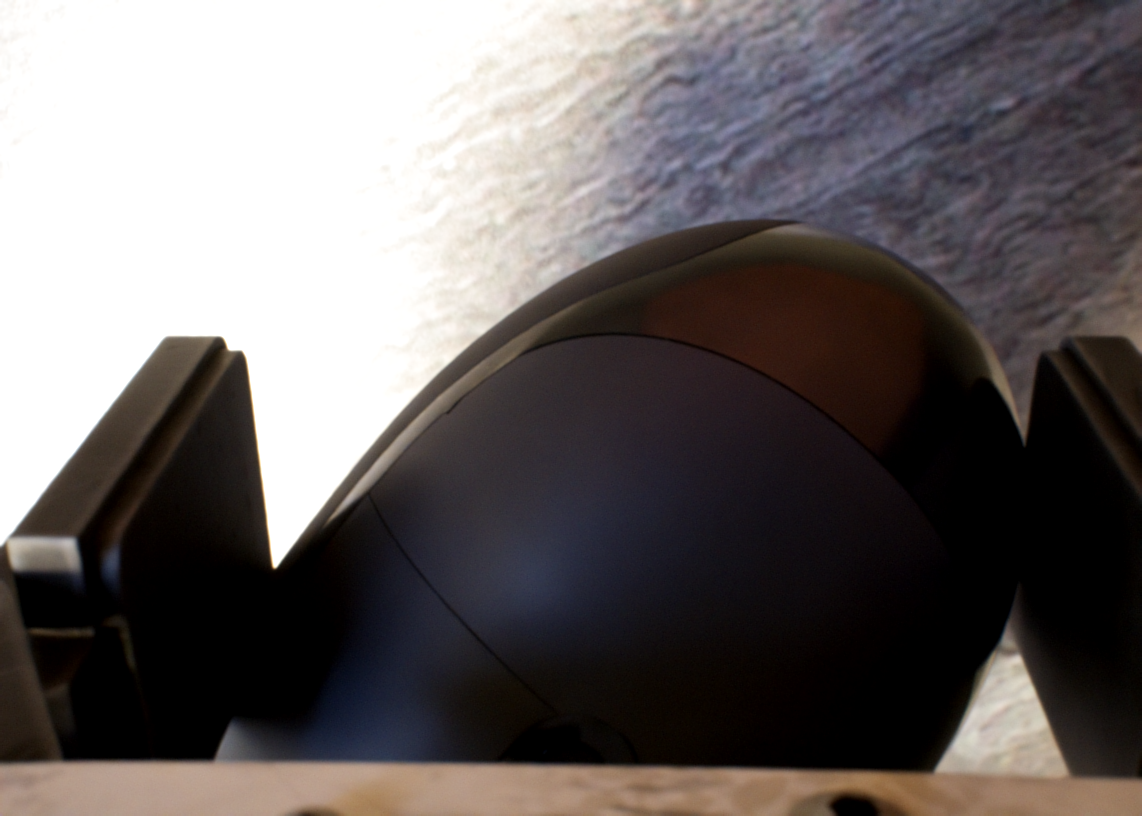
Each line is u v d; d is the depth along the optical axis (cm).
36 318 31.2
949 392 12.2
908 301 12.6
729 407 11.6
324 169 29.9
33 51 29.5
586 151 29.5
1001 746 33.0
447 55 29.1
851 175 29.4
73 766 7.1
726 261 12.5
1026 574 13.4
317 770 7.0
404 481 12.3
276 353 31.2
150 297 31.0
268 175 30.0
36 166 30.2
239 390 13.2
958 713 12.5
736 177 29.5
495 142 29.6
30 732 8.4
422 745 11.8
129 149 30.0
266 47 29.3
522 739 11.6
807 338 12.0
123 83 29.6
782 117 29.1
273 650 12.7
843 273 12.5
